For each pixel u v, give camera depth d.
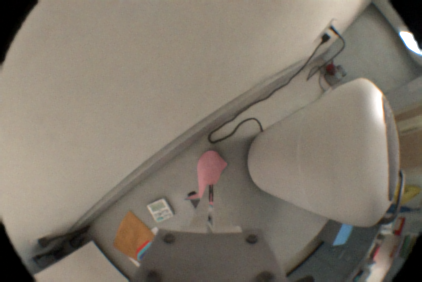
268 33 0.131
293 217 0.390
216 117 0.320
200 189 0.219
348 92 0.088
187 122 0.270
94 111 0.078
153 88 0.114
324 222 0.392
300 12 0.098
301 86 0.476
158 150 0.299
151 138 0.214
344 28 0.238
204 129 0.343
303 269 0.957
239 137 0.420
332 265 0.658
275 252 0.364
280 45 0.184
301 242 0.374
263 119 0.435
